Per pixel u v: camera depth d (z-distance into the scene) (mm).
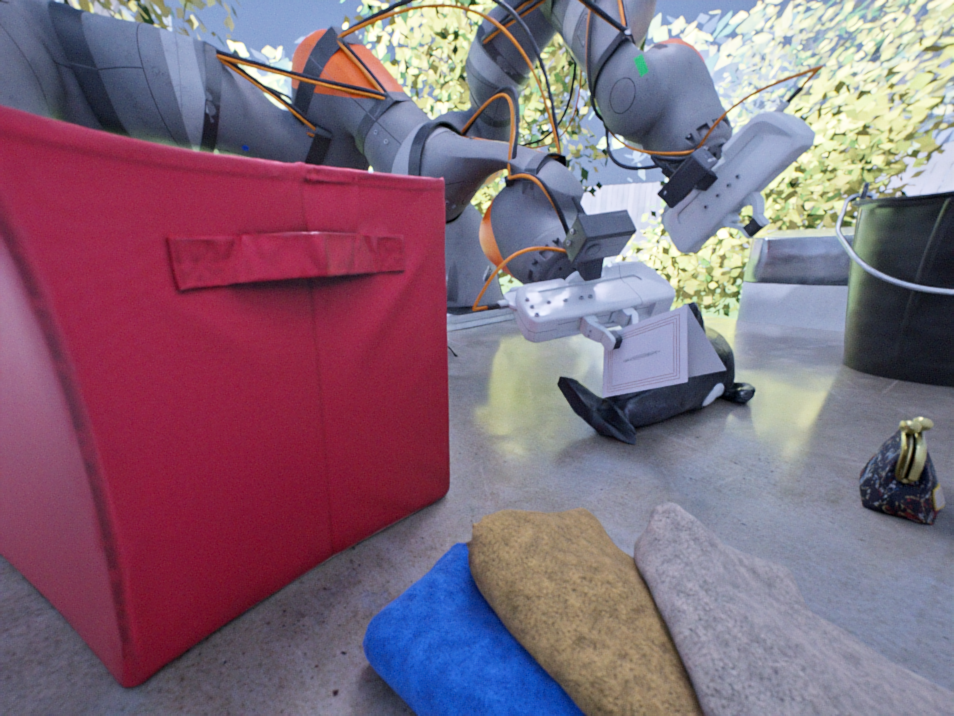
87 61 762
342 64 768
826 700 248
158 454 284
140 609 295
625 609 276
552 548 306
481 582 298
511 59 1061
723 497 506
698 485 527
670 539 300
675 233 831
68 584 334
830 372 915
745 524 463
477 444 614
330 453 379
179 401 286
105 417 261
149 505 285
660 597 279
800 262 1455
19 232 232
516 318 626
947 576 419
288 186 310
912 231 814
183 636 319
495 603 289
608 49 794
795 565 412
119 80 754
